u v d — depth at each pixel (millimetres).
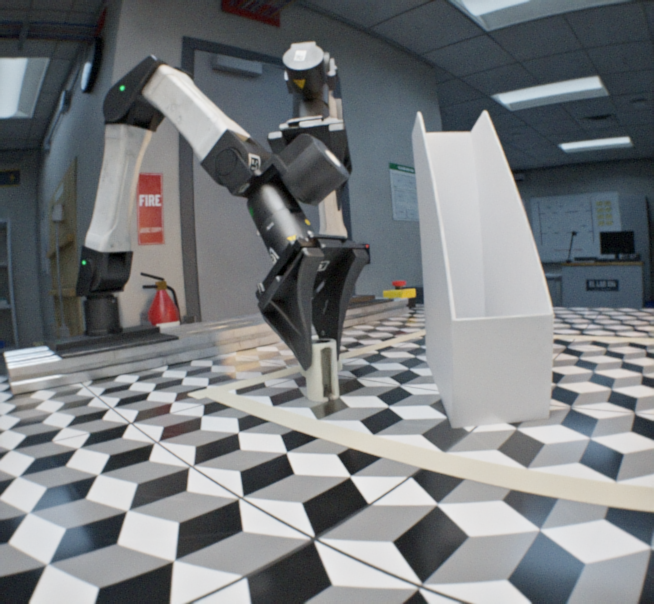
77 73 2006
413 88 2913
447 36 2568
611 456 237
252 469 292
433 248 449
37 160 3843
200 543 198
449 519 209
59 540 181
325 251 429
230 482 272
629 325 675
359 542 198
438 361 441
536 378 327
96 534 195
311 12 2212
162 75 519
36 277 3942
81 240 1949
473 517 207
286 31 2091
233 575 172
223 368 624
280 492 257
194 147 510
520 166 6992
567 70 2884
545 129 4680
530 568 153
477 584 151
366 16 2326
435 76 3320
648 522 155
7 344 3465
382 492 249
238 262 1949
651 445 234
